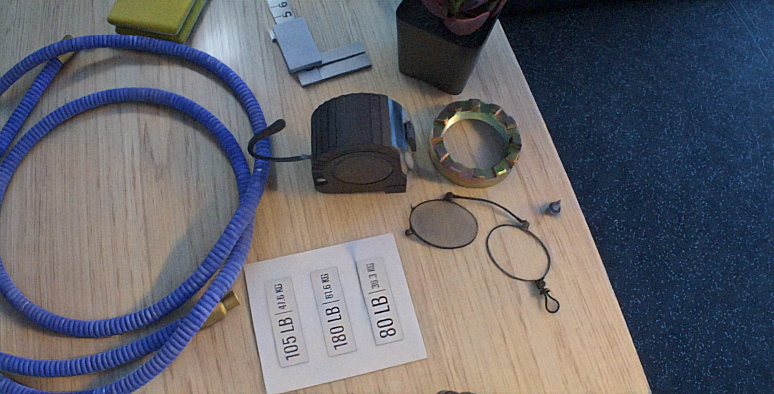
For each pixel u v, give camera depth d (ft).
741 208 4.716
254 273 1.244
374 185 1.301
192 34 1.525
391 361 1.177
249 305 1.216
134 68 1.469
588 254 1.304
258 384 1.145
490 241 1.308
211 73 1.471
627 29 5.532
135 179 1.330
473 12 1.349
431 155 1.380
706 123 5.089
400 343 1.194
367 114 1.178
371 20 1.572
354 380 1.159
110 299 1.201
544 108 5.051
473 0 1.320
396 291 1.243
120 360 1.117
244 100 1.402
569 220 1.339
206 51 1.502
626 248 4.505
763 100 5.260
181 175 1.341
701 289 4.375
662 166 4.857
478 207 1.343
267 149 1.335
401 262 1.276
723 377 4.064
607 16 5.590
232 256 1.203
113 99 1.395
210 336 1.182
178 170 1.346
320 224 1.306
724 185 4.808
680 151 4.936
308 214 1.315
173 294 1.169
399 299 1.235
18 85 1.432
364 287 1.240
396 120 1.203
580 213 1.350
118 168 1.340
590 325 1.231
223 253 1.195
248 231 1.249
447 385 1.164
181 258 1.253
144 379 1.083
